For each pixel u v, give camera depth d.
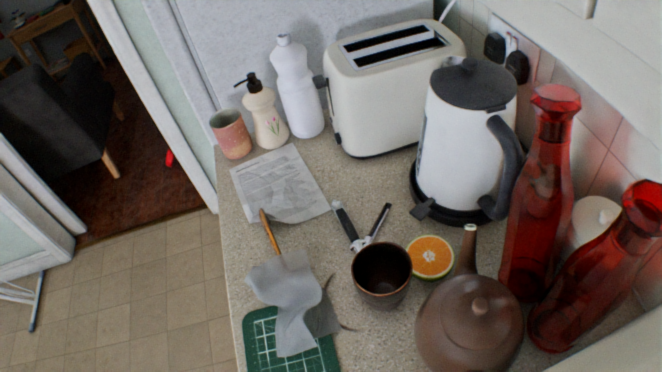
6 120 1.576
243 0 0.692
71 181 2.360
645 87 0.125
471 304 0.395
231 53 0.766
